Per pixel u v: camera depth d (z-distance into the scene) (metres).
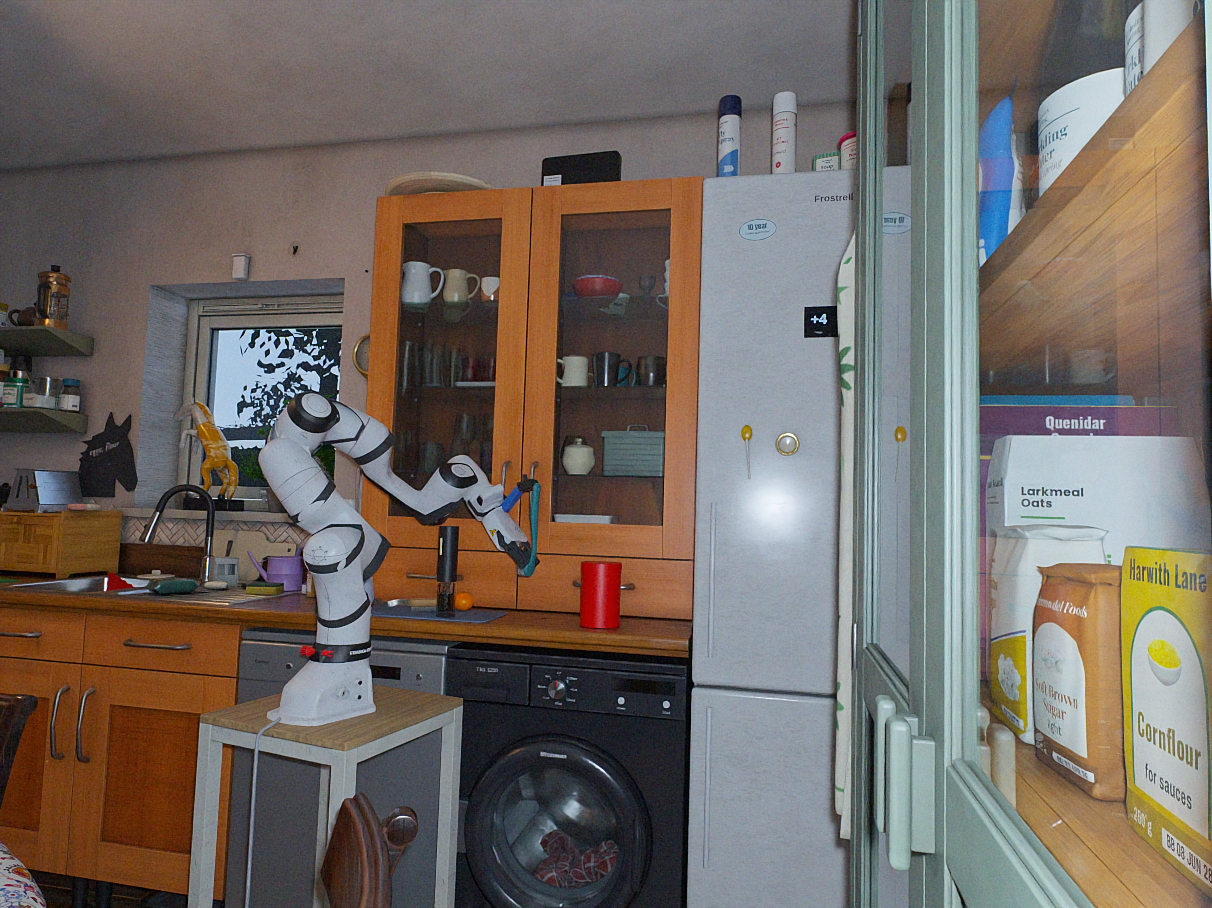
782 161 1.849
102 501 2.868
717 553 1.724
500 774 1.767
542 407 2.164
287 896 1.935
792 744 1.660
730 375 1.747
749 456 1.725
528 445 2.165
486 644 1.929
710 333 1.764
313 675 1.560
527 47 2.148
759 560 1.703
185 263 2.866
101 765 2.087
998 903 0.338
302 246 2.762
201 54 2.231
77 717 2.116
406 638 1.979
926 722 0.495
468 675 1.846
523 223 2.218
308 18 2.048
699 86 2.318
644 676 1.755
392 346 2.280
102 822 2.080
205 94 2.453
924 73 0.537
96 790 2.085
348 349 2.692
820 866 1.629
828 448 1.689
